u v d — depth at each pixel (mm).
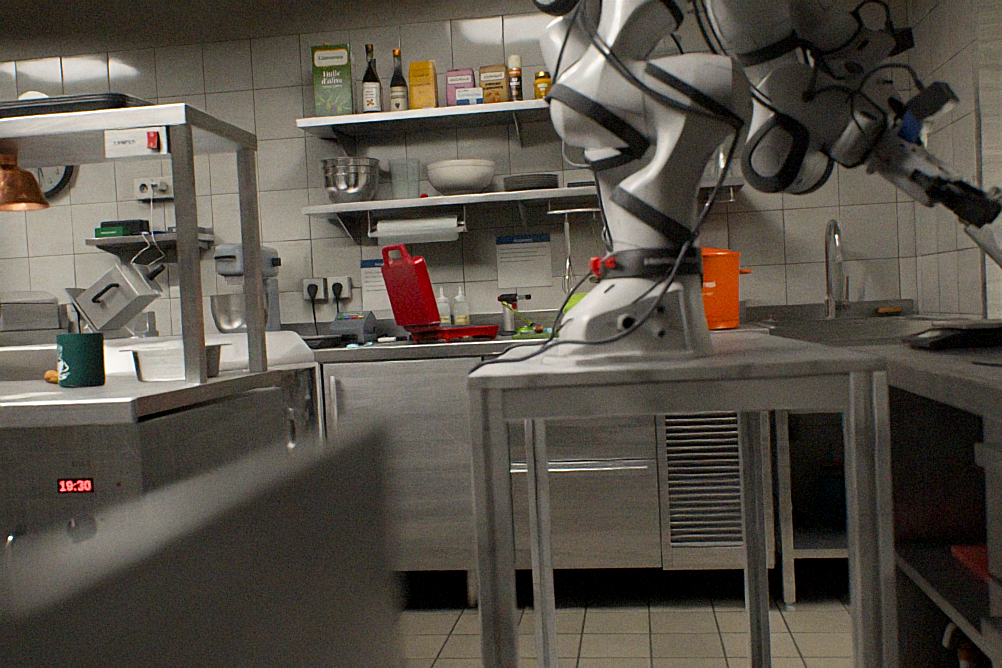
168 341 2542
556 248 3829
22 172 1972
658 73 1240
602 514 3211
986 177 2919
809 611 3140
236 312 3519
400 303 3415
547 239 3829
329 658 162
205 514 119
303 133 3947
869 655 1107
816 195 3690
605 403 1126
